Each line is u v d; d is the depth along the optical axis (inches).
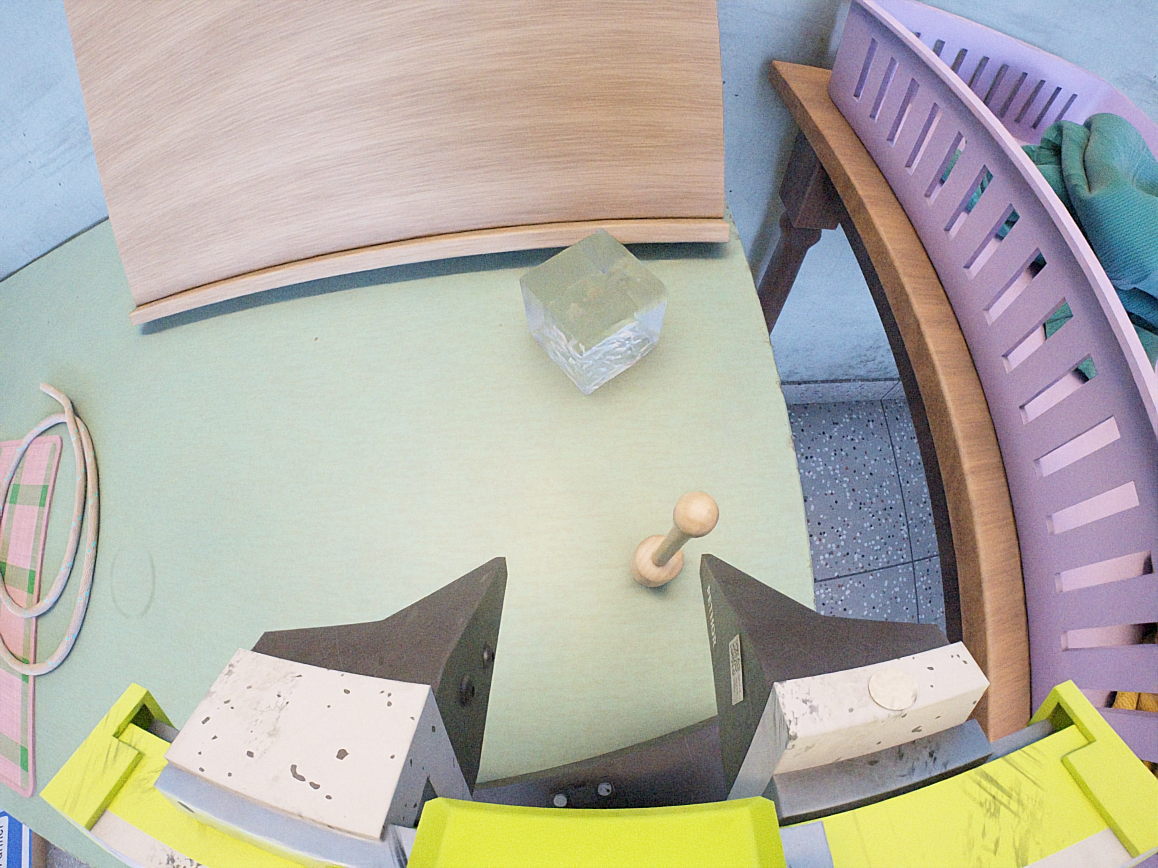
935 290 8.99
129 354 12.07
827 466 39.34
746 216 21.88
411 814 2.04
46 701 7.74
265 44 8.00
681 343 10.58
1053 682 4.93
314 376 10.96
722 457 9.58
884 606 34.26
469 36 8.50
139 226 10.34
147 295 11.68
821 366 36.01
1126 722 3.22
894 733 2.08
